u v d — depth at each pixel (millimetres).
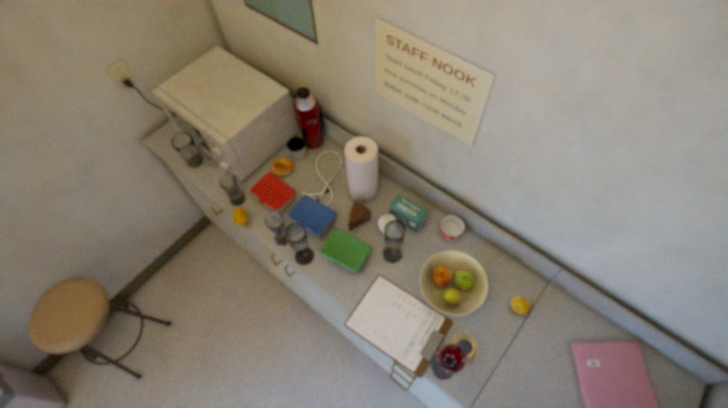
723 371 1216
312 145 1798
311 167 1775
